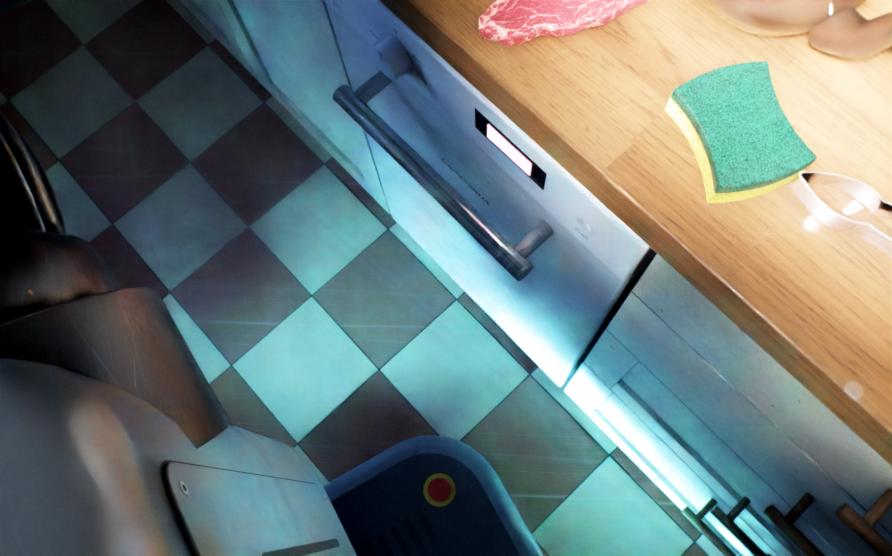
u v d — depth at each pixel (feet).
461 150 2.574
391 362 4.612
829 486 2.138
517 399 4.510
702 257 1.650
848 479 2.001
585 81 1.795
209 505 0.583
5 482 0.430
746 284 1.627
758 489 2.676
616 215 1.818
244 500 0.677
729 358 2.051
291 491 0.871
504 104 1.874
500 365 4.577
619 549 4.232
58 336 0.575
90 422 0.487
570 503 4.317
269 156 5.077
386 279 4.776
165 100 5.245
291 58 3.774
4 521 0.420
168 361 0.664
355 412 4.529
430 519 3.539
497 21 1.818
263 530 0.684
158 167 5.091
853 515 1.813
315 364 4.630
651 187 1.705
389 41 2.249
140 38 5.412
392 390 4.560
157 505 0.502
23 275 0.608
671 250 1.718
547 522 4.292
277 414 4.547
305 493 0.938
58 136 5.197
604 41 1.826
